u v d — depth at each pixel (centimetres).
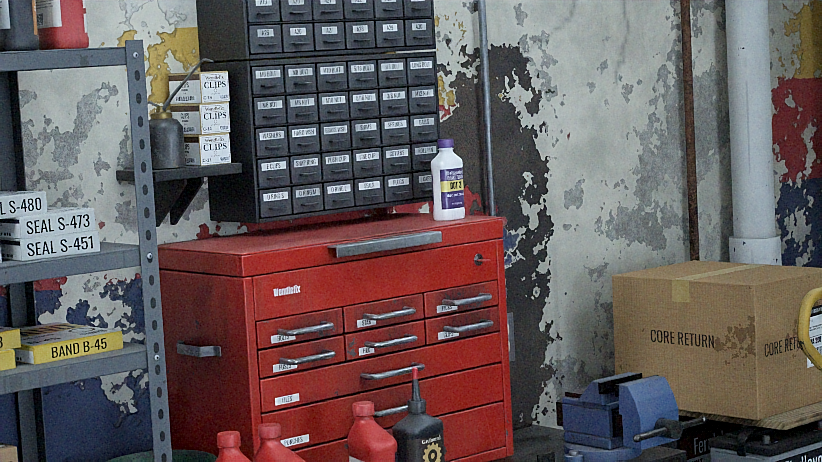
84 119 333.2
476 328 350.2
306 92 347.8
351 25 354.4
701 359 392.8
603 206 429.8
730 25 449.3
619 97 432.0
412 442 315.5
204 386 330.0
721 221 460.0
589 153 425.7
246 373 319.1
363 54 377.7
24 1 278.8
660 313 399.8
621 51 431.8
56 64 275.8
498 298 359.7
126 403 341.9
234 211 346.3
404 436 315.9
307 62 347.7
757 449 382.9
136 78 285.0
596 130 427.0
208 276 325.1
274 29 341.7
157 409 290.3
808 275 395.0
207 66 348.0
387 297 339.5
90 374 282.1
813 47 483.3
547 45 414.7
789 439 388.2
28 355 281.3
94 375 282.6
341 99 353.4
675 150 446.7
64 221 281.4
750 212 451.7
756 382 382.7
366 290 336.0
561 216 420.2
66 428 333.3
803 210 483.3
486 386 358.1
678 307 396.0
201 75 335.7
